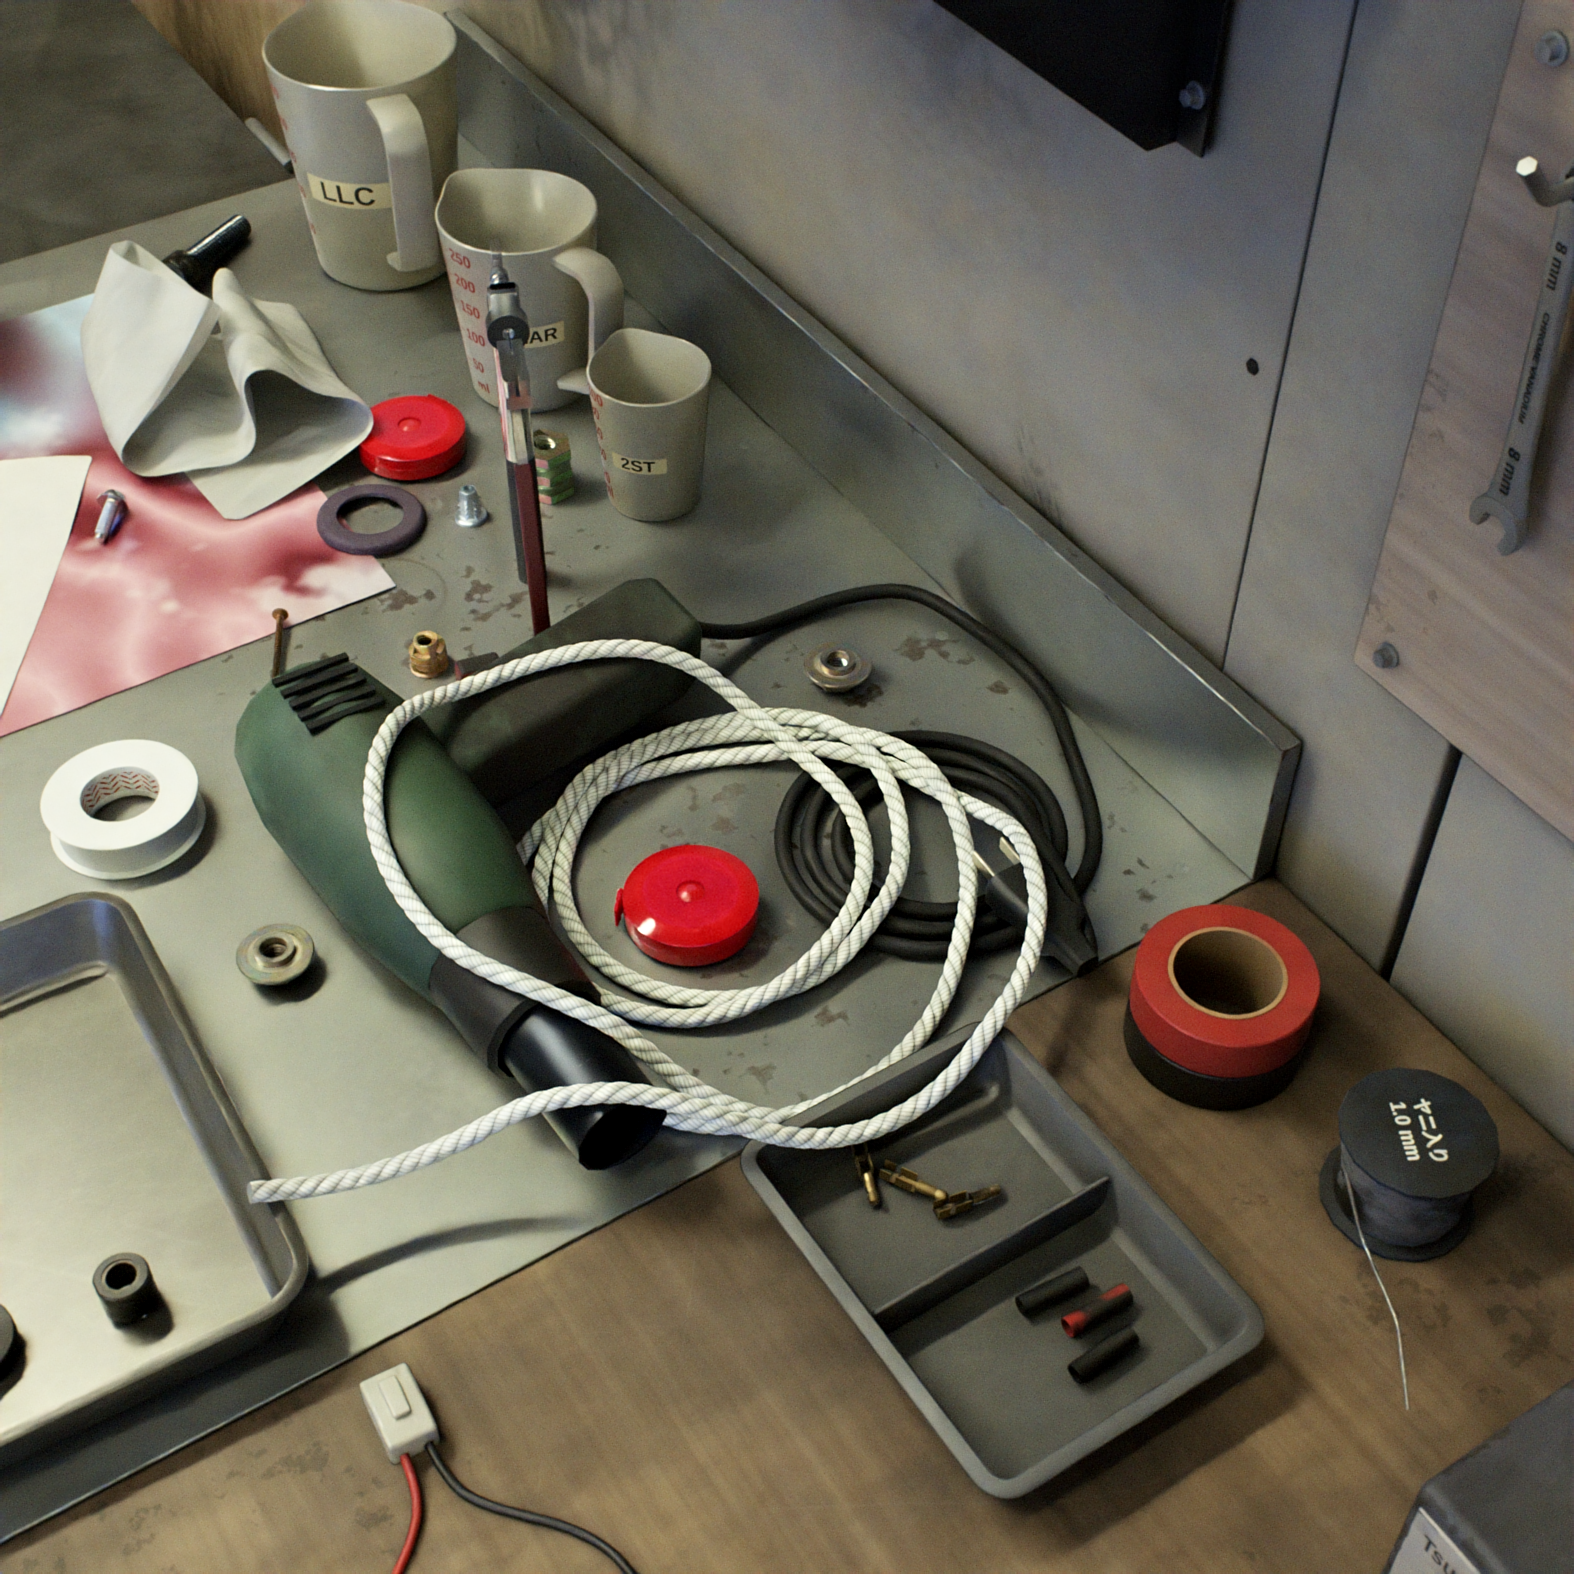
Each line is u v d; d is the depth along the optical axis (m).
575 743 0.842
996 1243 0.694
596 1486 0.655
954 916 0.812
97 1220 0.718
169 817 0.825
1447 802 0.737
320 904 0.818
